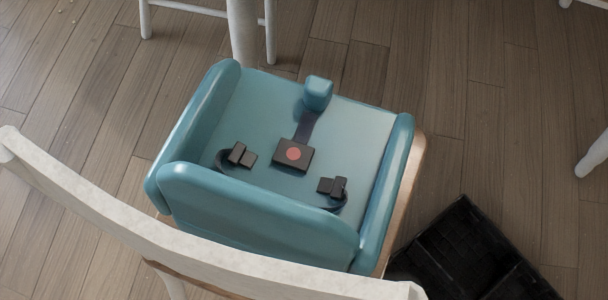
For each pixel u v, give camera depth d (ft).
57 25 5.489
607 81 5.144
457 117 4.881
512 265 3.845
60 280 3.909
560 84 5.113
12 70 5.133
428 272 3.919
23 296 3.793
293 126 2.797
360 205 2.544
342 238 1.925
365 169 2.657
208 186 1.972
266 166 2.662
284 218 1.919
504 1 5.776
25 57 5.233
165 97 4.973
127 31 5.436
